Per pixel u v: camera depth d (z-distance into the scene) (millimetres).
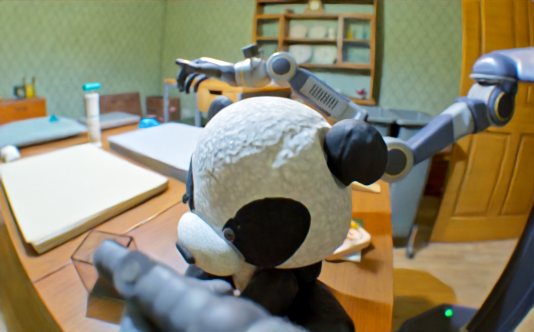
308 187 186
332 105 487
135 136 861
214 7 3054
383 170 186
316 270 255
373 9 2385
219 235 195
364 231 436
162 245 365
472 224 1241
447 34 2177
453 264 1078
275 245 174
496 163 1177
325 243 185
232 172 191
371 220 511
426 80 2307
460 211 1268
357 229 447
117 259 55
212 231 190
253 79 511
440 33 2203
